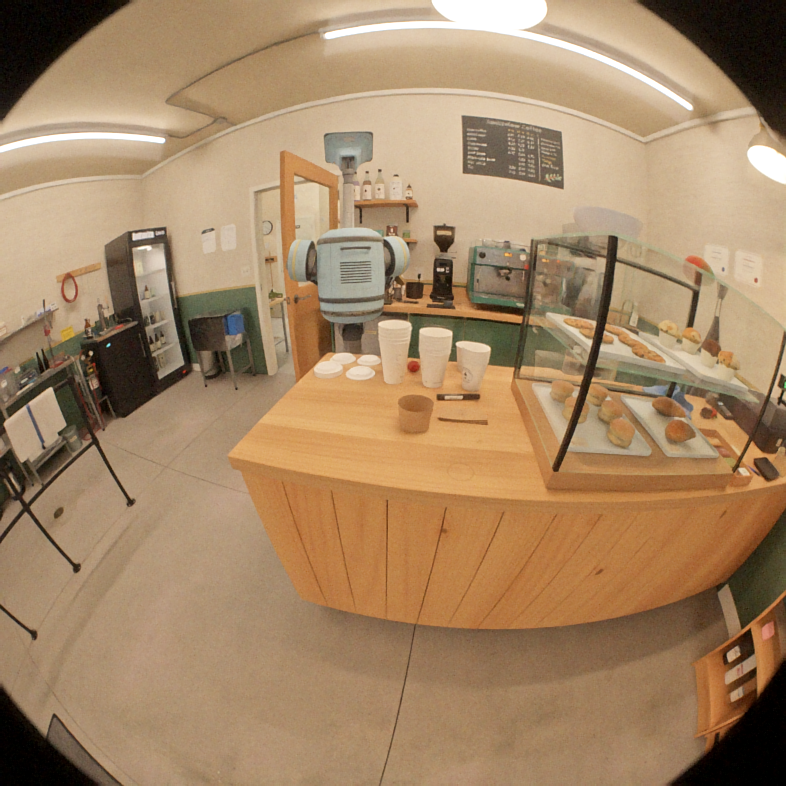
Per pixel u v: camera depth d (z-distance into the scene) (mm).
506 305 1810
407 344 829
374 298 1254
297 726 573
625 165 1363
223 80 955
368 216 2205
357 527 642
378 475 547
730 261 725
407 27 657
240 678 712
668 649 541
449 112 1574
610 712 424
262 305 2807
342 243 1102
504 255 1679
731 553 485
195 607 955
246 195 2227
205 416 2423
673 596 662
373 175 2005
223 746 409
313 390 855
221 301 2867
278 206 4670
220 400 2691
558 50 548
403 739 549
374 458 590
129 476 1647
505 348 1971
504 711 602
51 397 833
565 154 1527
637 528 494
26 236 878
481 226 2067
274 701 654
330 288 1207
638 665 560
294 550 774
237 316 2560
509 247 1803
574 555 571
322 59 989
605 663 649
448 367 1005
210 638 840
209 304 2912
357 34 730
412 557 667
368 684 762
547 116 1368
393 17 555
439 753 482
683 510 441
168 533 1297
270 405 2600
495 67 976
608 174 1484
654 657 550
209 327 2548
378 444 631
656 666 502
